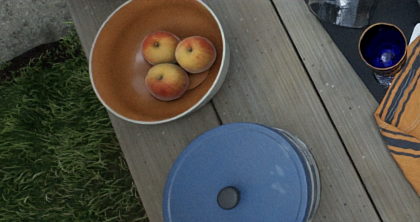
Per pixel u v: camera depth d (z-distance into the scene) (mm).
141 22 584
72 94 1374
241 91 594
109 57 561
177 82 556
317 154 574
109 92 544
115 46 568
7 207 1318
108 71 557
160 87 548
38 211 1312
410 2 614
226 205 469
